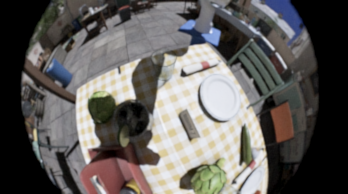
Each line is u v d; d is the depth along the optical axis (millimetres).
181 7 2883
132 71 324
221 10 1156
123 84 298
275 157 547
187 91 300
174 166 198
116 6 3220
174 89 300
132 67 332
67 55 1486
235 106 268
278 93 764
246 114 270
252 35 894
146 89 295
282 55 680
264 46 900
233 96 292
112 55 1350
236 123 256
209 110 255
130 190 101
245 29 957
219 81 315
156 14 2256
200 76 329
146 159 202
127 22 1995
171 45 1482
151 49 1415
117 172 148
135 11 2544
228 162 195
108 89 287
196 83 314
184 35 1664
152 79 312
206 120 260
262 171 128
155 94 289
